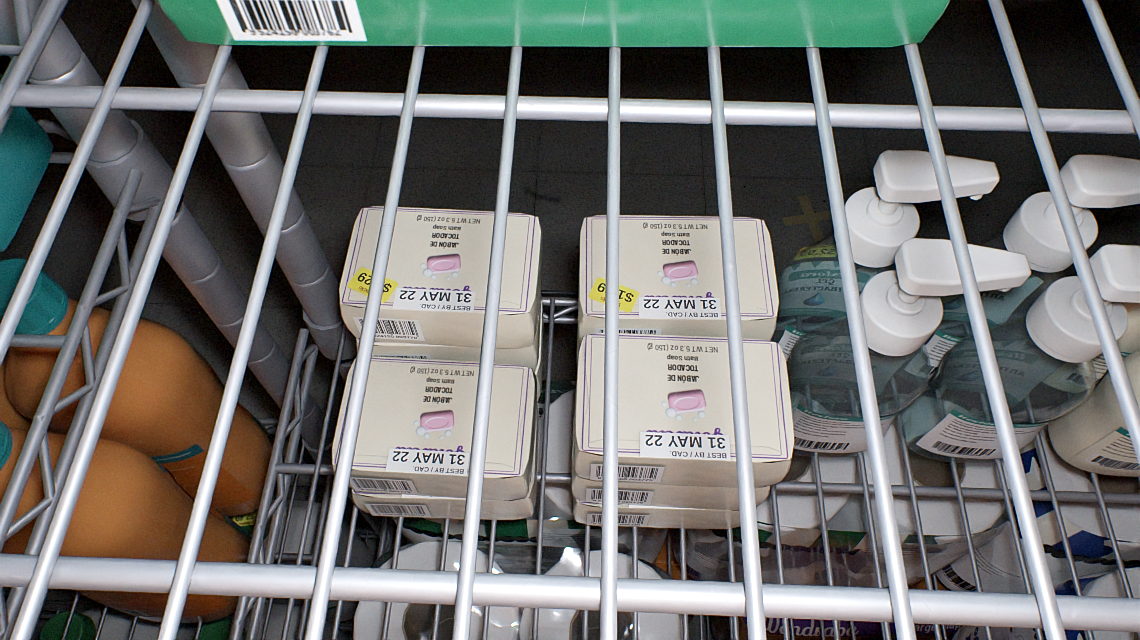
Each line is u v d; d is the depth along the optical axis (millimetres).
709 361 369
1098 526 529
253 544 441
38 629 1101
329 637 829
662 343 374
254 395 1271
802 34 205
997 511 535
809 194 1458
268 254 179
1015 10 1693
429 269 395
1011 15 1685
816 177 1477
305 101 202
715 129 197
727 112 204
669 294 387
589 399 360
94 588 149
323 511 673
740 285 389
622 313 382
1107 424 417
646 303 384
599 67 1620
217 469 156
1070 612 144
